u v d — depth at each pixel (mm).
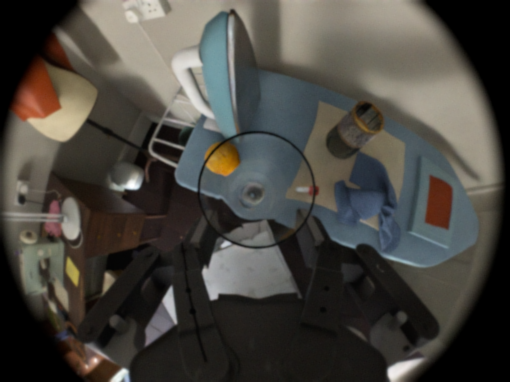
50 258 517
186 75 246
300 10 241
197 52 182
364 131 222
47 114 298
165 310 1166
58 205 538
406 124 409
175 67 218
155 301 67
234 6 271
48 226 492
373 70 309
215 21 132
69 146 707
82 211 529
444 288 410
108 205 747
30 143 425
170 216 1274
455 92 192
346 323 1041
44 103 266
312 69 408
